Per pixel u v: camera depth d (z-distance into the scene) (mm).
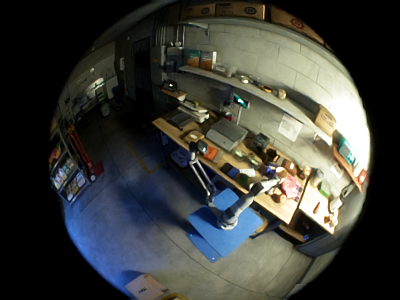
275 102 947
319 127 795
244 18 523
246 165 1298
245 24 715
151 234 1571
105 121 3157
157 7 784
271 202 1058
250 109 1446
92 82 3140
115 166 2229
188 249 1500
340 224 667
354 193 654
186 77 1788
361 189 478
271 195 1101
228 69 1314
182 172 2021
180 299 859
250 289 1018
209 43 1210
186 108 1721
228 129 1447
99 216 1526
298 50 659
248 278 1180
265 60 979
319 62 569
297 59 739
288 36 568
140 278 871
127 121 3121
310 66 682
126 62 2802
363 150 500
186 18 780
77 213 1341
